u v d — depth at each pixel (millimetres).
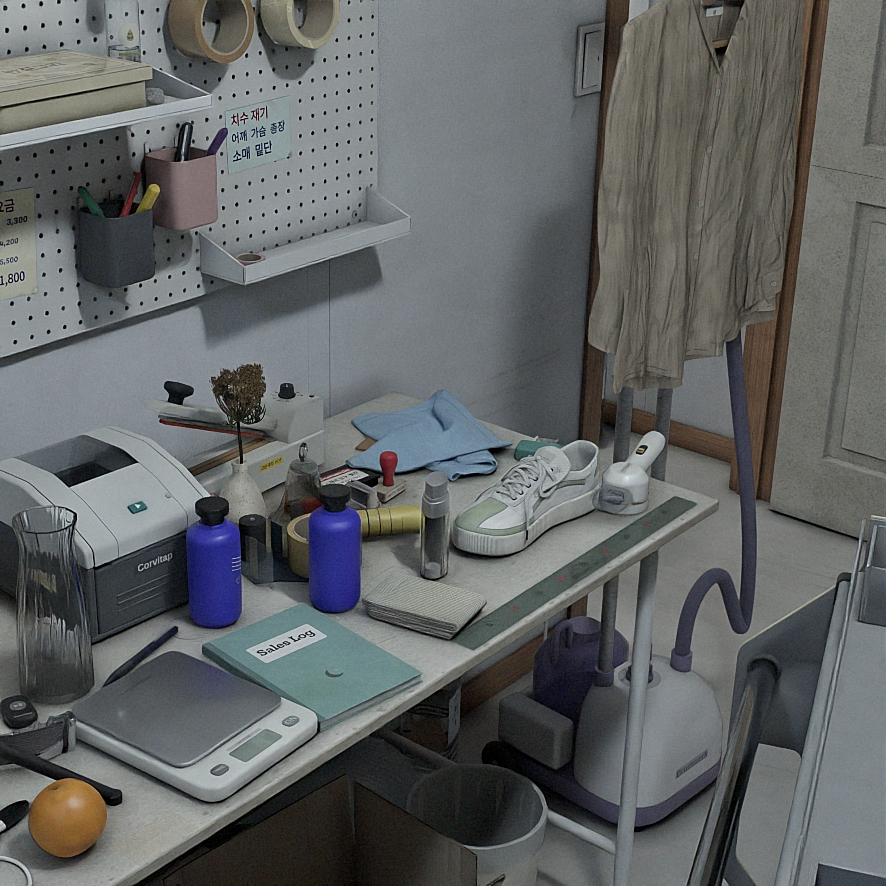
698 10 2232
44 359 2010
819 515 3789
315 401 2230
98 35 1913
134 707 1656
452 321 2667
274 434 2221
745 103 2391
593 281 2960
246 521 1993
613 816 2694
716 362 4083
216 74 2078
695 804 2792
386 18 2334
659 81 2214
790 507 3834
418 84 2432
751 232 2530
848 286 3571
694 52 2255
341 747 1664
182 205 2000
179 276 2125
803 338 3675
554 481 2086
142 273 1976
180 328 2181
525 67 2632
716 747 2787
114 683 1697
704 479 4042
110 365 2099
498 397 2838
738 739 1470
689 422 4192
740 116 2395
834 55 3421
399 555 2039
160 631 1851
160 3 1973
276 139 2196
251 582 1964
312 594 1898
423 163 2493
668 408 2620
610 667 2727
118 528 1808
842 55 3410
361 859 2334
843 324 3607
